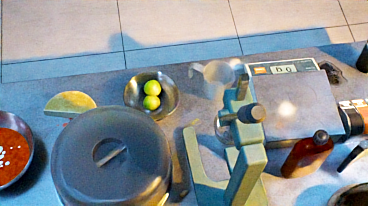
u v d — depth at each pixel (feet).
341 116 4.145
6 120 3.979
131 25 8.279
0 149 3.924
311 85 4.185
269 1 8.651
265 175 4.012
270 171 4.030
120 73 4.433
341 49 4.658
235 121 2.979
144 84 4.323
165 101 4.295
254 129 2.954
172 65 4.497
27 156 3.907
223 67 4.508
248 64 4.431
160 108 4.267
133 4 8.500
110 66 7.865
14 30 8.130
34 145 4.061
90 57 7.933
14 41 8.024
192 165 3.952
